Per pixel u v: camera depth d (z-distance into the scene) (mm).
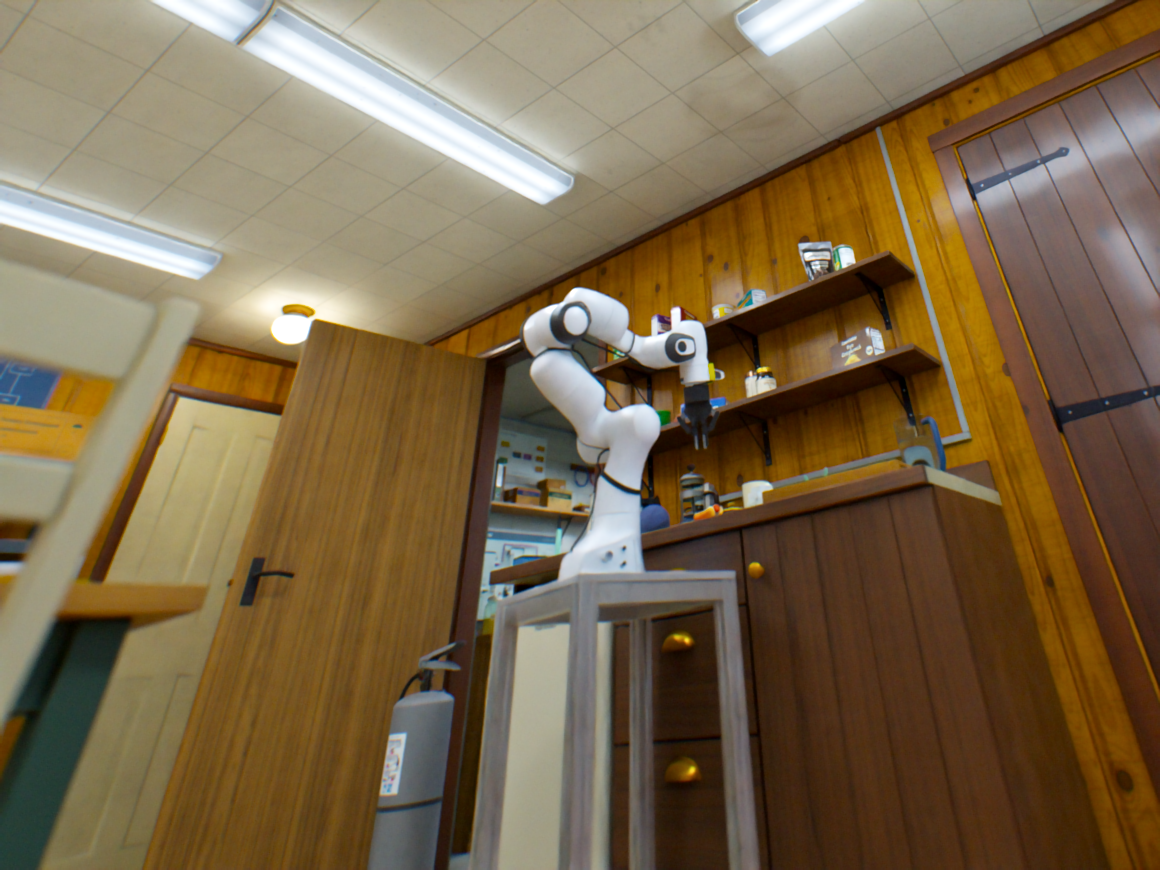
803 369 2437
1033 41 2466
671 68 2405
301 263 3178
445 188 2830
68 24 2013
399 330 3832
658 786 1556
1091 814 1471
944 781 1258
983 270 2195
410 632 2744
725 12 2226
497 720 1395
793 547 1624
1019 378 1983
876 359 2059
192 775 2124
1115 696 1566
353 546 2732
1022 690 1446
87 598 862
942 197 2424
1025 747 1340
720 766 1497
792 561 1610
